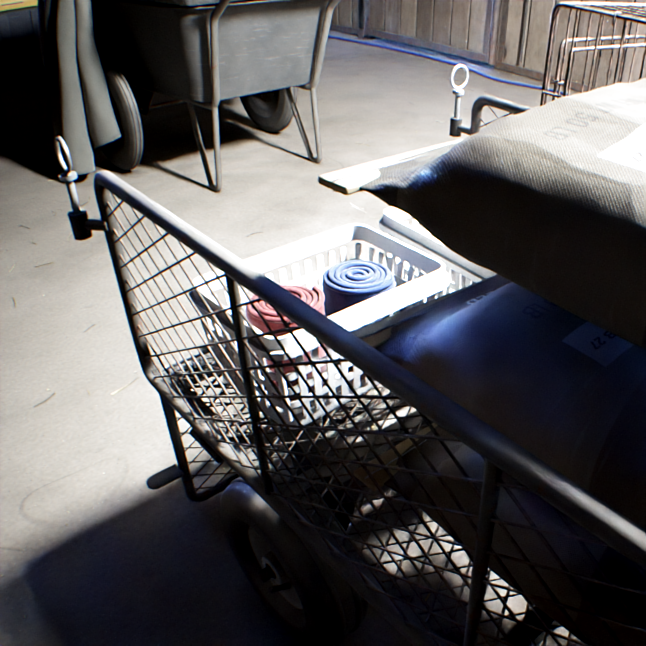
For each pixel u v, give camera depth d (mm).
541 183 351
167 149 2414
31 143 2431
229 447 676
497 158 368
